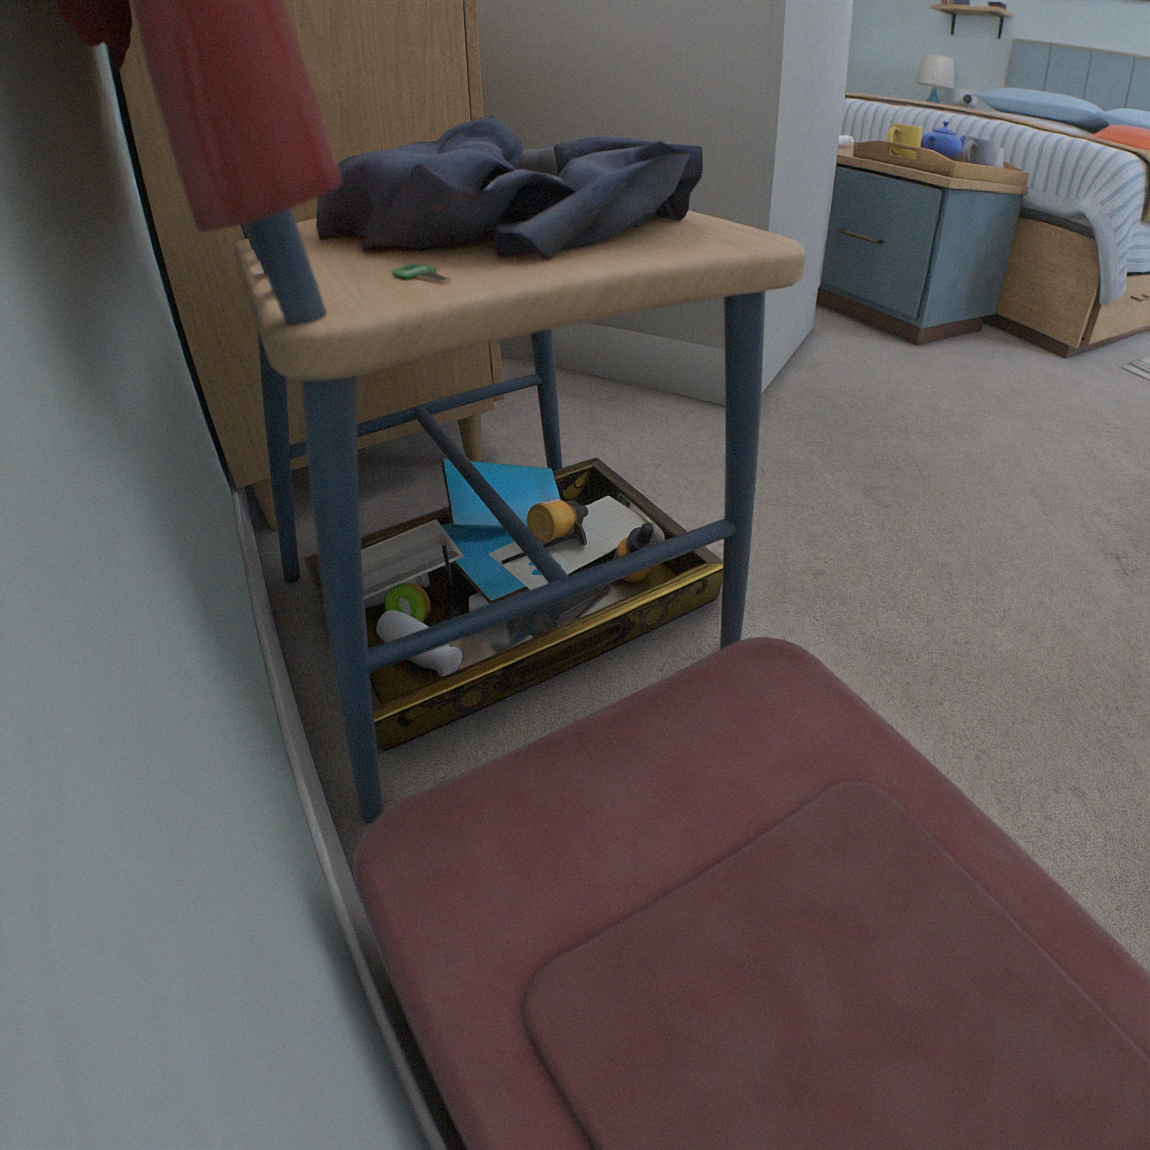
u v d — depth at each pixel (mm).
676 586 742
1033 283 1519
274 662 627
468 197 384
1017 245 1515
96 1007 100
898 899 304
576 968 289
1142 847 492
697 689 442
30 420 181
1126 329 1603
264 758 420
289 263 300
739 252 423
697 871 337
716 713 425
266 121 204
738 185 967
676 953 293
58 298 239
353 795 598
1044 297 1505
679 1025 264
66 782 134
